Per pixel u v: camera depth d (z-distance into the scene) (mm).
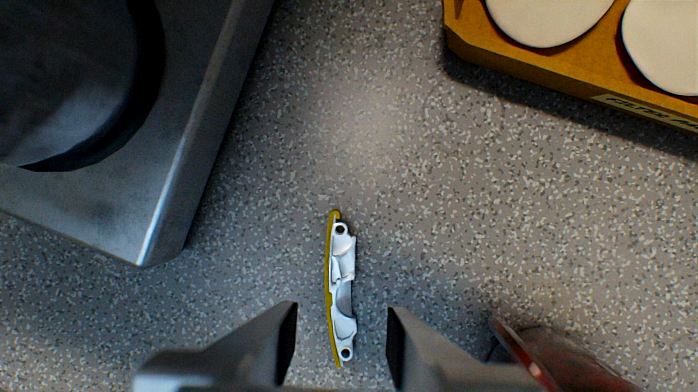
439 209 244
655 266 237
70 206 206
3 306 265
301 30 244
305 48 245
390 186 245
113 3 196
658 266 237
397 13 240
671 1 209
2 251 264
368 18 241
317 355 253
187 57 199
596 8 213
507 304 244
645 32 212
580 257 240
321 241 249
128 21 196
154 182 203
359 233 248
